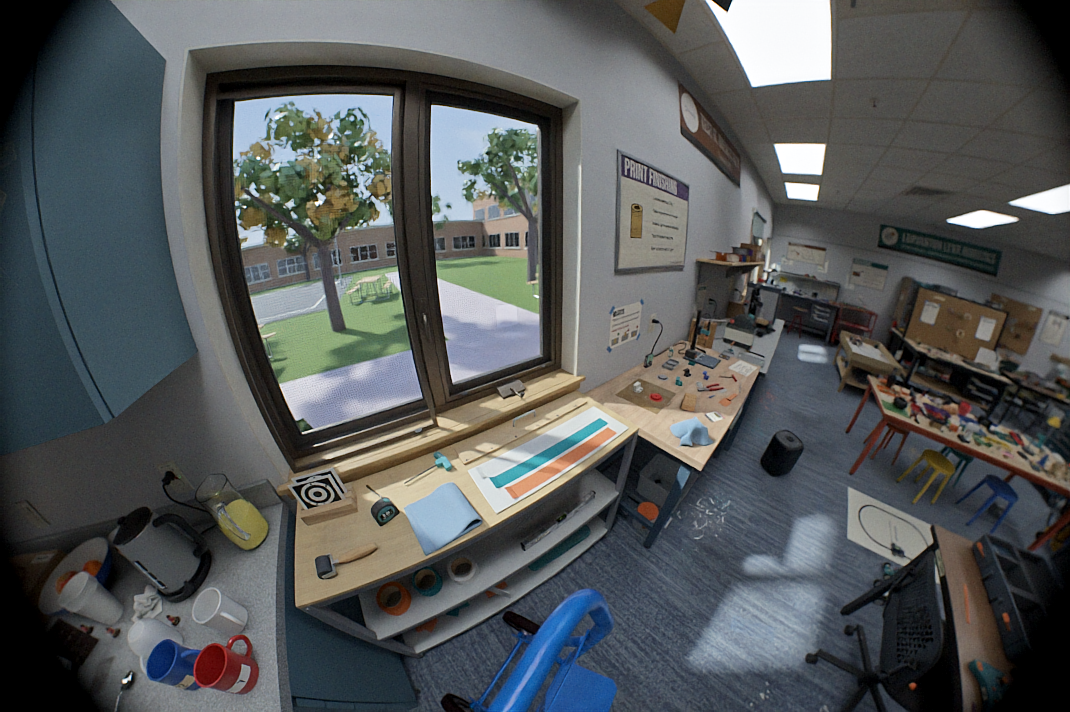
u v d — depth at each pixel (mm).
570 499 1052
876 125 772
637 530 1269
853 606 401
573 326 1129
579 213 944
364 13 293
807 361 3136
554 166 924
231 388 386
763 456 1549
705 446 861
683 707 367
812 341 3932
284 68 294
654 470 1707
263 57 231
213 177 285
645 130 1030
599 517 1287
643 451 1903
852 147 1197
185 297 276
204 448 336
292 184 428
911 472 901
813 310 3755
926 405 858
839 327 3682
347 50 338
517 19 515
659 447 995
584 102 784
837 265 3488
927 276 1939
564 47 647
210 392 347
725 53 850
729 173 1848
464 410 945
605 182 969
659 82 997
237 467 404
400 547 478
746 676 400
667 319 1648
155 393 237
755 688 339
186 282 272
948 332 1140
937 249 1669
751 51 752
